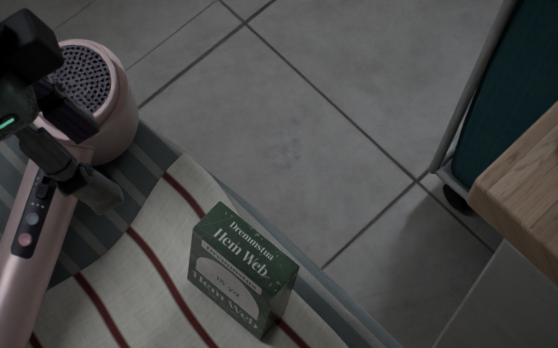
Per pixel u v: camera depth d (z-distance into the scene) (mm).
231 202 882
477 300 1030
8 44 537
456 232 1886
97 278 848
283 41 2015
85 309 838
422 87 1995
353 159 1928
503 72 1529
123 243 861
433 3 2069
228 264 772
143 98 1948
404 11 2058
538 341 991
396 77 2000
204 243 775
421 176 1925
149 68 1973
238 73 1981
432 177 1926
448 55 2026
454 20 2057
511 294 973
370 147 1940
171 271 855
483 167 1734
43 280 803
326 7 2050
